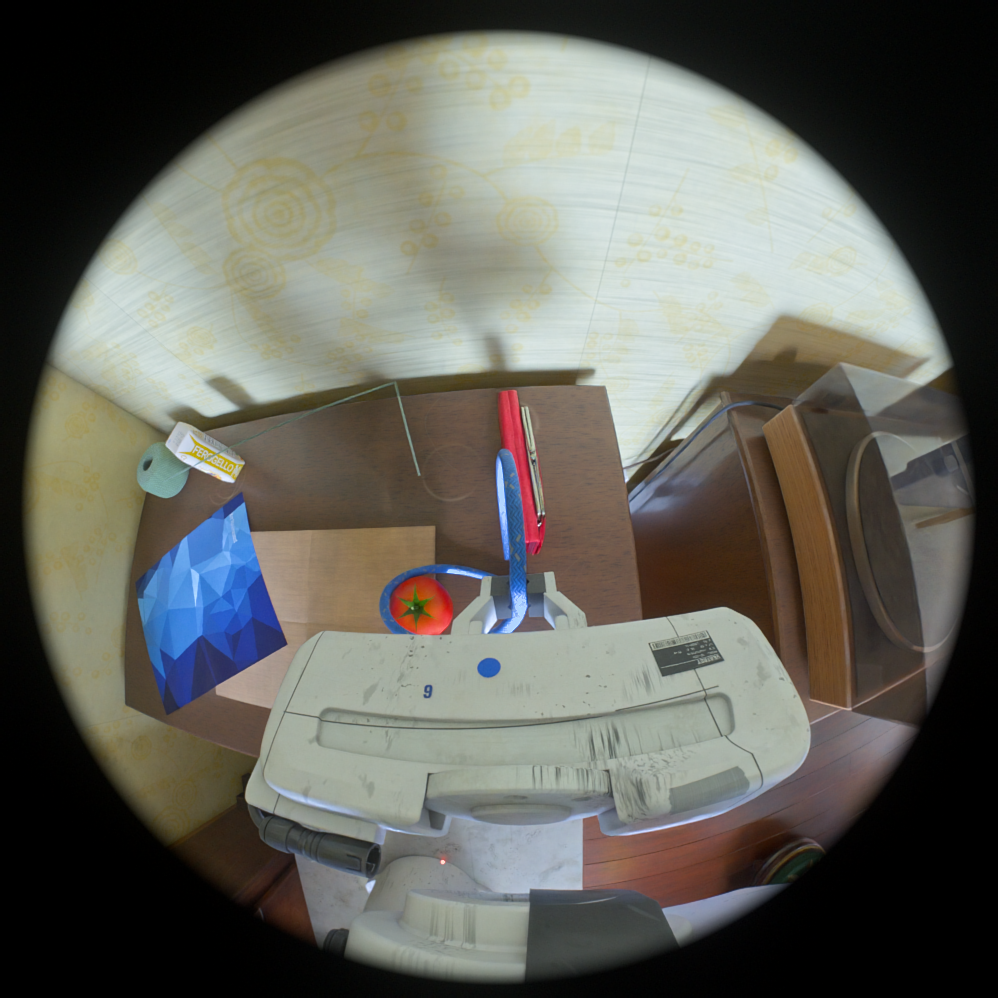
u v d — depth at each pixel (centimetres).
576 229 21.3
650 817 5.5
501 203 19.1
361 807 6.6
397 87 10.2
